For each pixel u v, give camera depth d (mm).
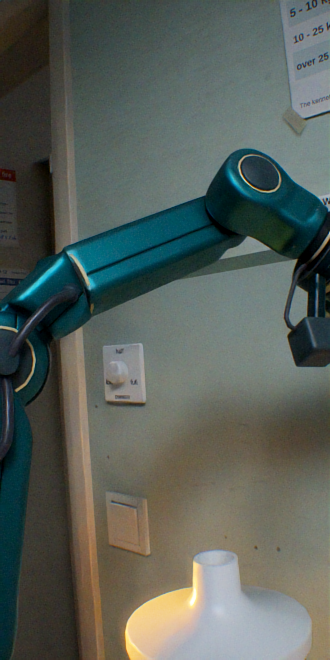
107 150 847
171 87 751
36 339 316
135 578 793
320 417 587
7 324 309
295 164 612
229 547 671
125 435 811
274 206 355
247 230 377
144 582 780
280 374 624
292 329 336
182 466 730
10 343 297
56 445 2108
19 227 2092
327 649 565
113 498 817
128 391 791
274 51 629
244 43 660
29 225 2124
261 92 644
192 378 720
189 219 383
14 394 303
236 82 670
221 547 680
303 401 602
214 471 691
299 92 602
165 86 759
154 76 775
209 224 386
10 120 2104
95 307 351
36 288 317
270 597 455
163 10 762
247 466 655
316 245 363
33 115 2181
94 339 864
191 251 372
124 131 820
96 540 859
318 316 339
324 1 575
